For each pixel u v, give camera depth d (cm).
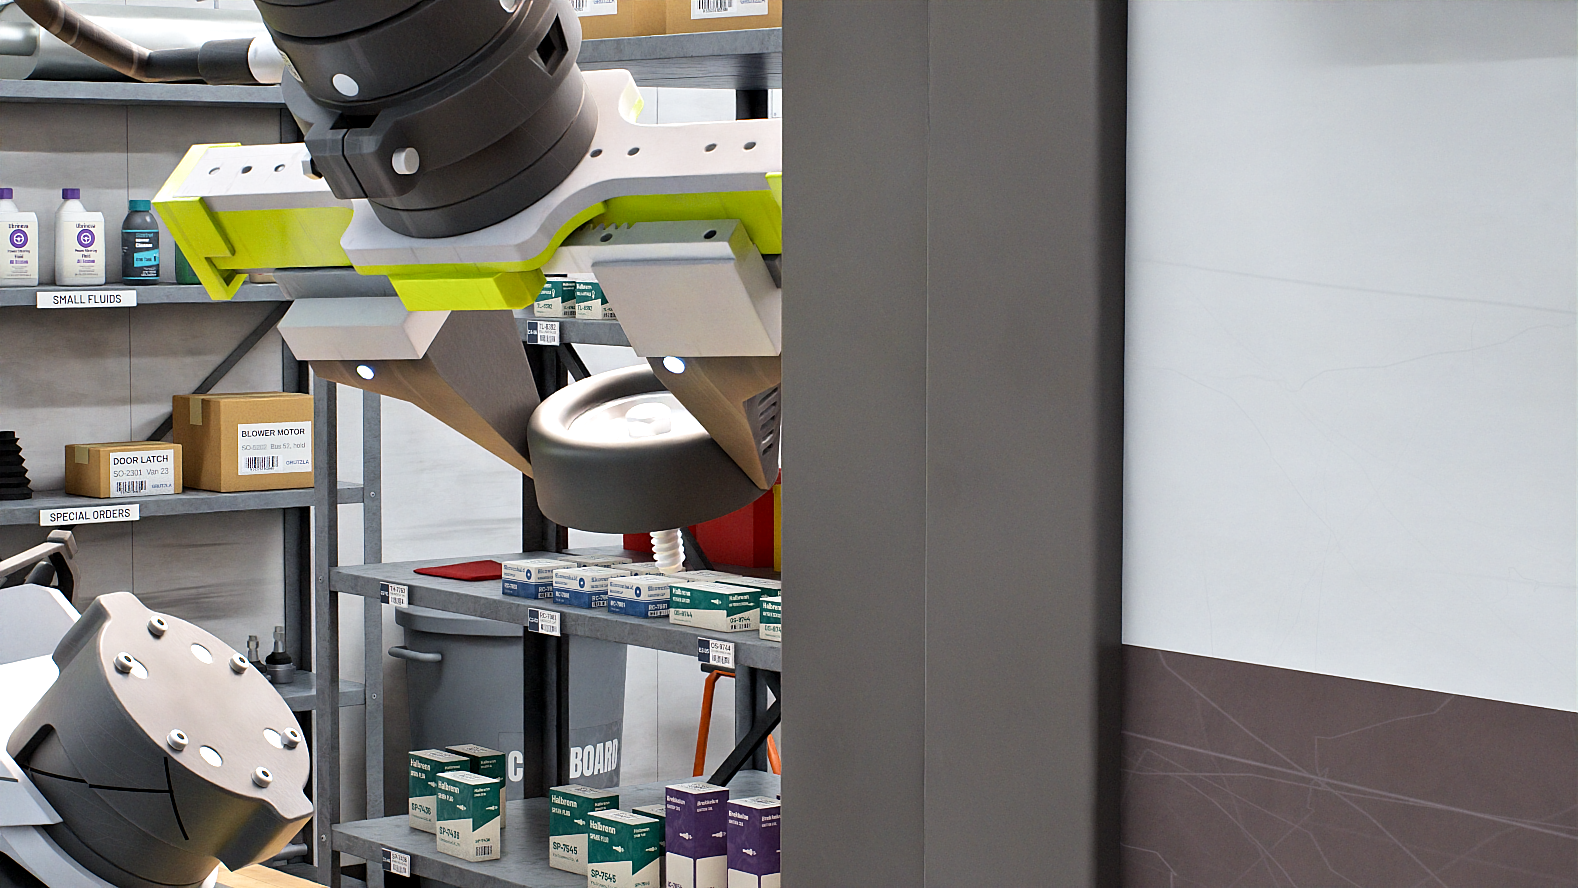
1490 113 50.4
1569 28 49.2
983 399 58.7
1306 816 54.0
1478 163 50.6
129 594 81.3
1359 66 52.4
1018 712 58.4
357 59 70.5
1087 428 56.7
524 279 73.8
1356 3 52.4
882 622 62.1
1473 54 50.6
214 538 636.5
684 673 708.1
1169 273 55.9
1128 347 56.8
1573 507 49.5
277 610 646.0
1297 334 53.7
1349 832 53.3
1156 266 56.2
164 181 625.5
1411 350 51.8
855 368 62.4
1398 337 52.0
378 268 75.0
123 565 625.0
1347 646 53.2
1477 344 50.8
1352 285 52.7
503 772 486.0
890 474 61.8
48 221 611.4
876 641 62.3
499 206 73.1
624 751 699.5
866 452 62.3
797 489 64.0
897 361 61.5
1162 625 56.4
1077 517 56.9
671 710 706.5
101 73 591.8
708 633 412.6
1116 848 57.5
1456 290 51.1
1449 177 51.1
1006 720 58.6
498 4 71.2
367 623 623.7
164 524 629.8
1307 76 53.3
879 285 61.8
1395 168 51.9
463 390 80.0
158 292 593.1
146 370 625.5
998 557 58.6
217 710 80.1
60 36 74.3
